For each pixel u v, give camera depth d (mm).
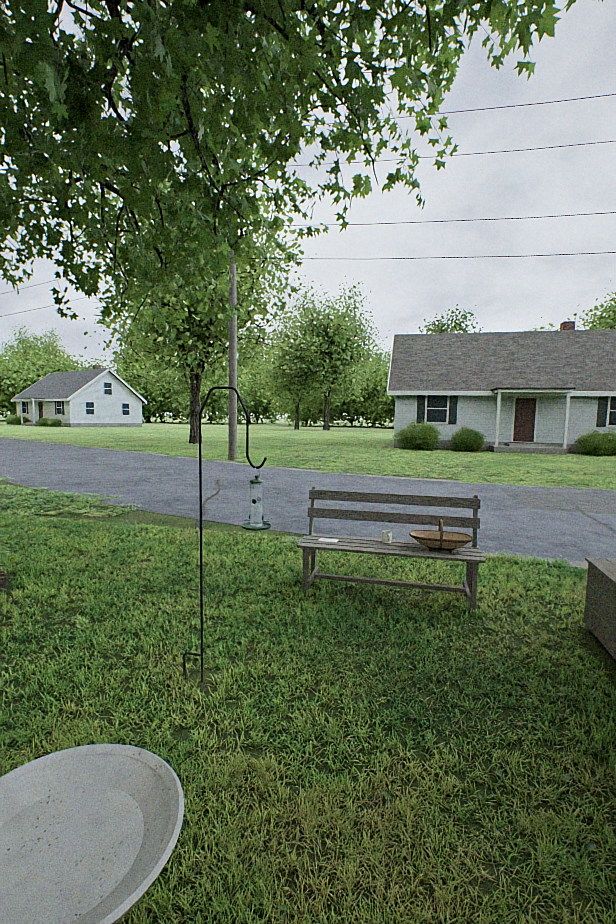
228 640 3055
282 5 3839
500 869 1541
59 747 2042
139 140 3164
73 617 3314
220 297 20620
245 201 5165
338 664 2800
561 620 3468
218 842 1614
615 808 1792
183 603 3660
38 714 2256
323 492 4174
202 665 2578
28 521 6231
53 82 2119
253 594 3868
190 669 2714
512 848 1618
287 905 1417
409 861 1550
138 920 1368
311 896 1445
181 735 2159
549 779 1931
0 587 3913
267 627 3262
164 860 859
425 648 2994
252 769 1959
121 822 996
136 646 2954
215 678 2630
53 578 4050
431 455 17794
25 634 3111
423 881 1493
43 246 5614
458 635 3200
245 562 4709
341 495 4133
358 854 1570
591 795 1852
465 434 20800
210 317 20751
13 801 1019
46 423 45685
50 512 6799
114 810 1025
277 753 2054
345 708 2362
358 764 1979
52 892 852
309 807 1755
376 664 2807
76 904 827
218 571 4382
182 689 2505
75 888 860
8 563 4511
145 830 967
